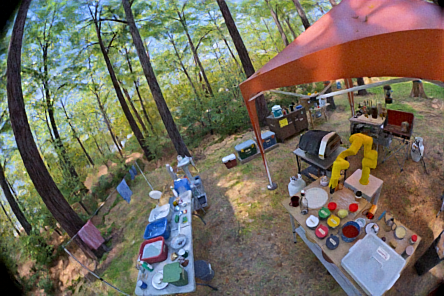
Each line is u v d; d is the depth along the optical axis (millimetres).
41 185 1244
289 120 4335
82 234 962
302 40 1320
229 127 7339
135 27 3923
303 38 1320
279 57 1597
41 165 1362
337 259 597
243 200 2839
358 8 555
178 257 1218
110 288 1210
